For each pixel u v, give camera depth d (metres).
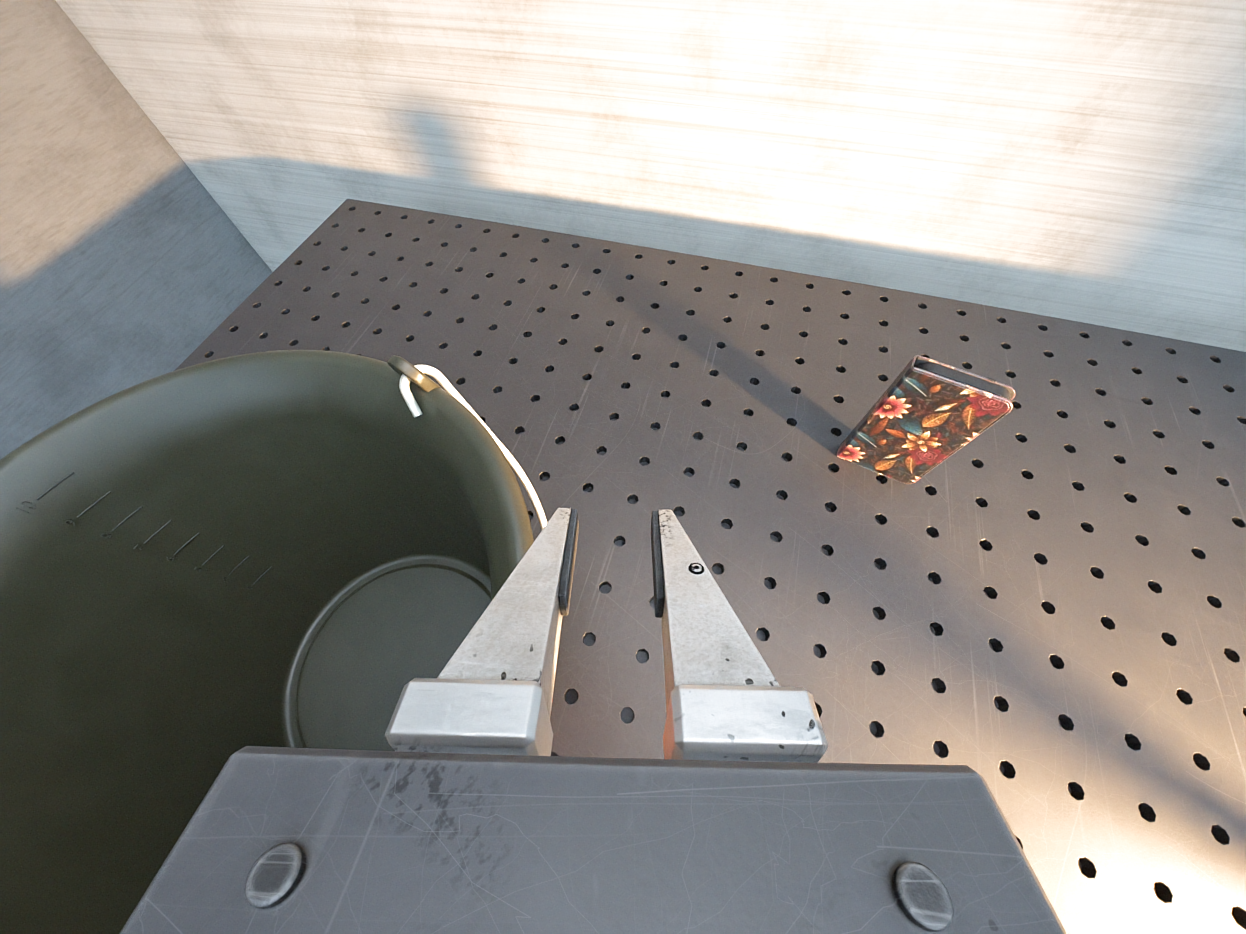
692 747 0.075
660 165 0.741
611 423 0.517
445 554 0.437
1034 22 0.498
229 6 0.703
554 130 0.738
